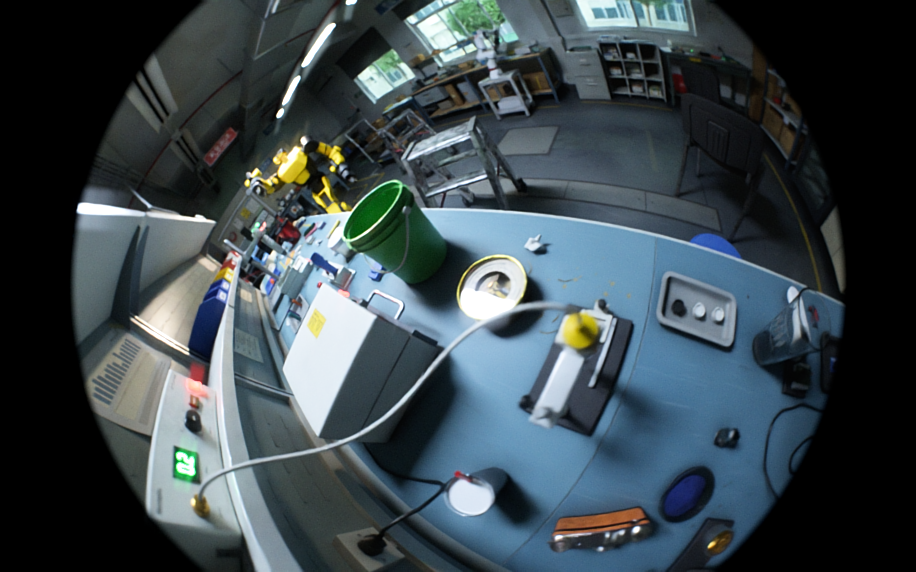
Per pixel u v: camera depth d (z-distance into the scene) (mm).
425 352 429
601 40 1214
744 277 193
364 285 694
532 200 1615
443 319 496
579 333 182
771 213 452
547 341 373
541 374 342
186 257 584
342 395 306
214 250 3562
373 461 395
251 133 2434
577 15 1108
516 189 1747
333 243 778
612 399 273
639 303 316
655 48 864
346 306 382
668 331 267
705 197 877
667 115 1305
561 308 156
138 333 129
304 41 1588
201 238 743
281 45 834
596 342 185
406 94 3804
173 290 362
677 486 127
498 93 2429
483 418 357
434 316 511
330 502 236
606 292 357
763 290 153
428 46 2511
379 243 446
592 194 1382
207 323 329
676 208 997
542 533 194
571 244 434
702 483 99
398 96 3604
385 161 3735
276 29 545
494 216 571
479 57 1802
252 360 533
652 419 220
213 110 1159
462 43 2083
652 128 1346
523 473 276
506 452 308
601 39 1188
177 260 456
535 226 497
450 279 539
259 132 3549
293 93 3728
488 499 207
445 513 278
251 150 3297
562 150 1740
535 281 437
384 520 242
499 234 535
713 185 848
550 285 418
